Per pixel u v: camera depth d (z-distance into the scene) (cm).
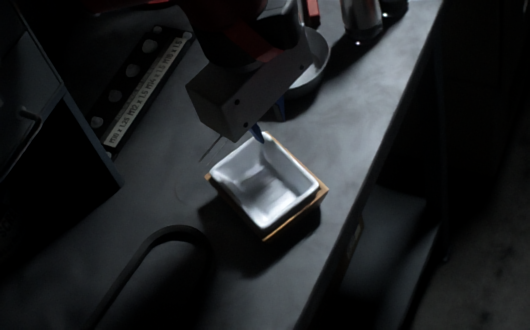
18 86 76.6
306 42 79.3
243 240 86.4
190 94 77.3
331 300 150.0
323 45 98.3
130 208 94.4
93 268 90.1
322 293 82.3
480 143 166.4
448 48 148.0
